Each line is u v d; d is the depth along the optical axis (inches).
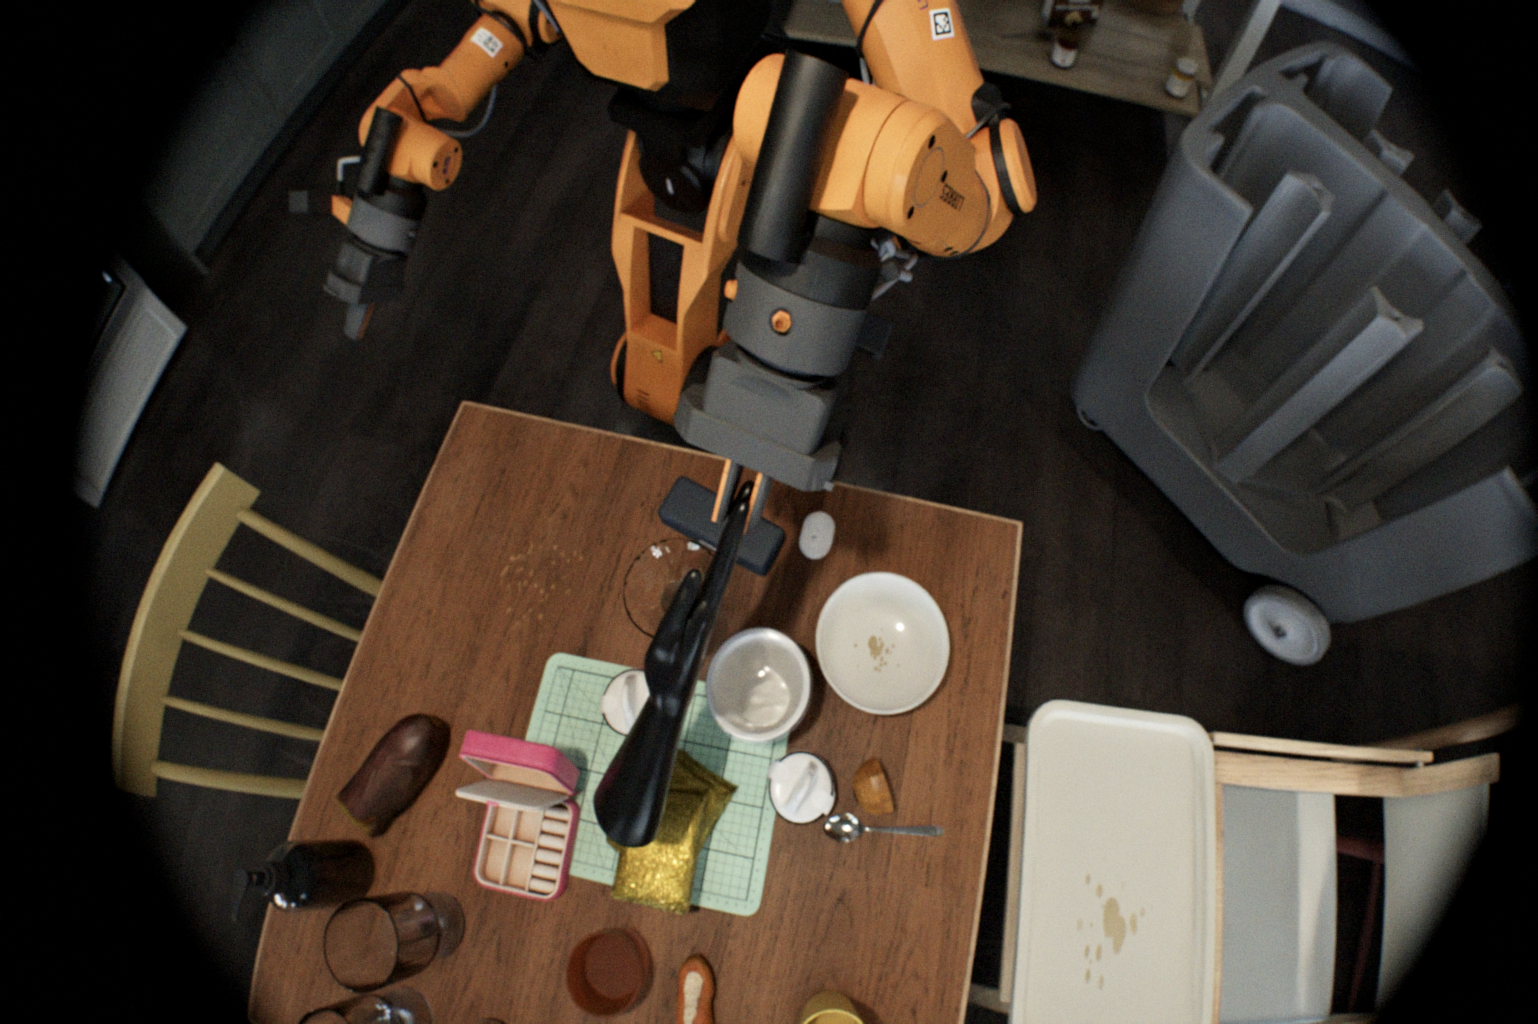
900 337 72.43
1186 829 27.68
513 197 80.47
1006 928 40.31
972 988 47.54
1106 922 26.29
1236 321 48.79
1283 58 44.49
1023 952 25.53
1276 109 42.34
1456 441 40.24
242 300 74.95
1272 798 34.58
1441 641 59.57
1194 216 41.21
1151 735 29.25
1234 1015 30.37
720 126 31.66
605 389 69.64
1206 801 27.69
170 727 55.32
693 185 32.47
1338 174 41.93
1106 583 61.99
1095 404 60.41
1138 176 82.94
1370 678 58.34
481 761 25.51
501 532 32.32
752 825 27.37
